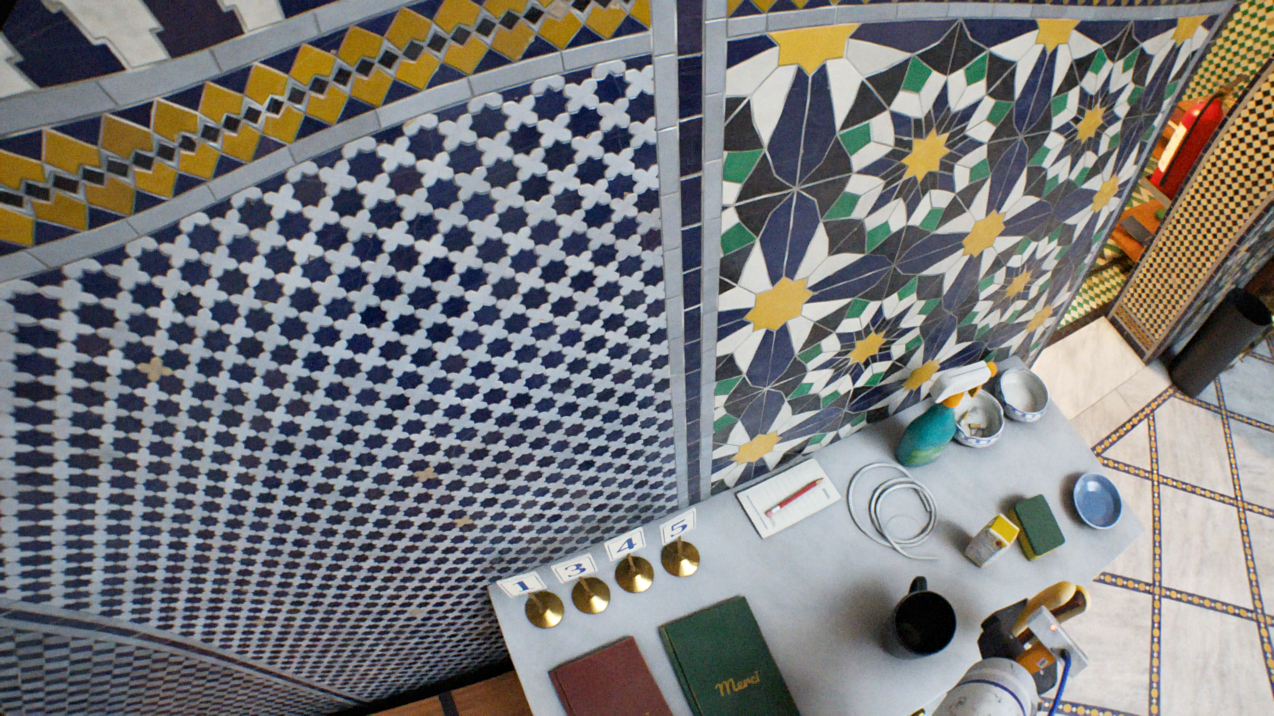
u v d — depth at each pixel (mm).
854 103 460
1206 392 2055
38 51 196
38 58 198
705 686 756
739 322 623
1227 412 1992
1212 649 1447
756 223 523
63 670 539
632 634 809
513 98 342
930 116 506
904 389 958
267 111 266
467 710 1043
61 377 302
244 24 227
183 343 337
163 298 306
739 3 352
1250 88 1361
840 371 806
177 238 285
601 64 350
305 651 777
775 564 871
